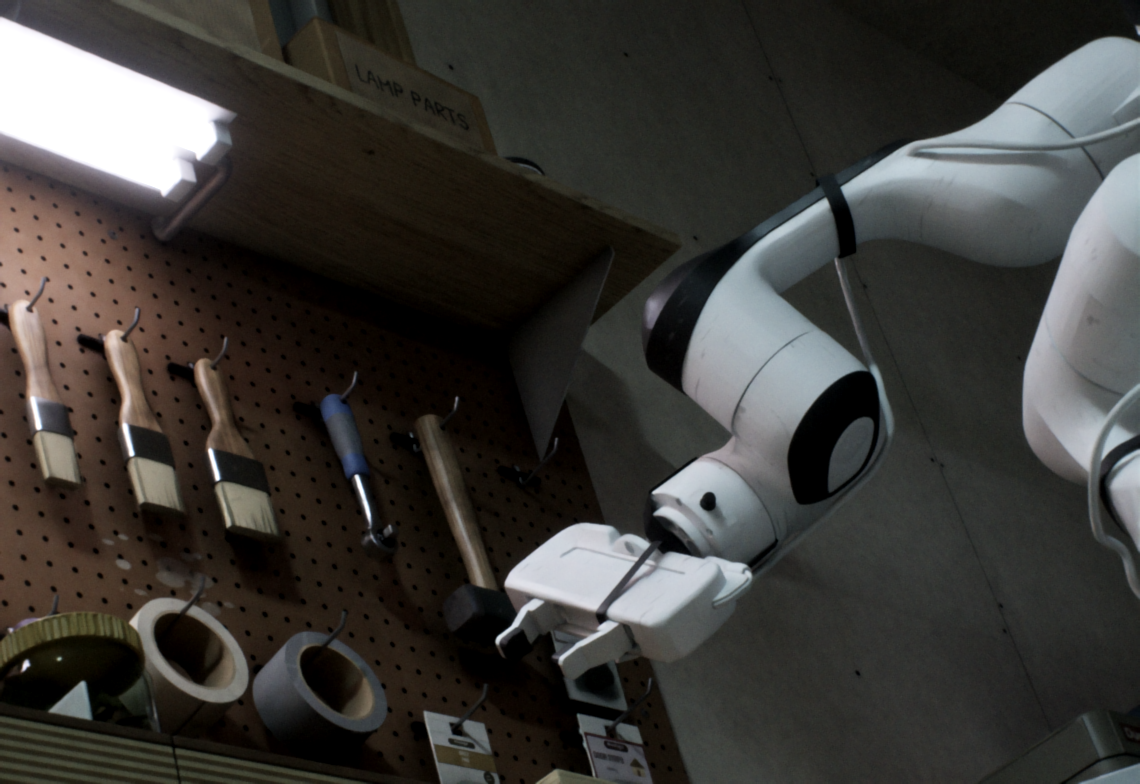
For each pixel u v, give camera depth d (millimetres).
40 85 2106
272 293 2468
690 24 3735
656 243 2659
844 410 1636
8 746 982
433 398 2562
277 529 2184
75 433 2130
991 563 3355
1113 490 1402
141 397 2169
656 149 3385
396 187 2469
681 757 2549
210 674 2009
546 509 2588
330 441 2388
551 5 3422
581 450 2709
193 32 2226
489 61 3185
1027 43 4462
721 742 2619
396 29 3060
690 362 1677
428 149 2435
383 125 2388
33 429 2046
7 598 1955
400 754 2183
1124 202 1364
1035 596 3392
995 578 3336
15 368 2125
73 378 2172
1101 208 1374
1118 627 3528
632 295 3080
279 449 2323
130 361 2189
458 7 3214
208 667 2011
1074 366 1439
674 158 3409
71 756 1003
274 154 2381
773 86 3823
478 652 2354
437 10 3166
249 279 2454
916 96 4260
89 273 2277
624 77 3451
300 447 2348
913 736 2919
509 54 3238
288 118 2345
